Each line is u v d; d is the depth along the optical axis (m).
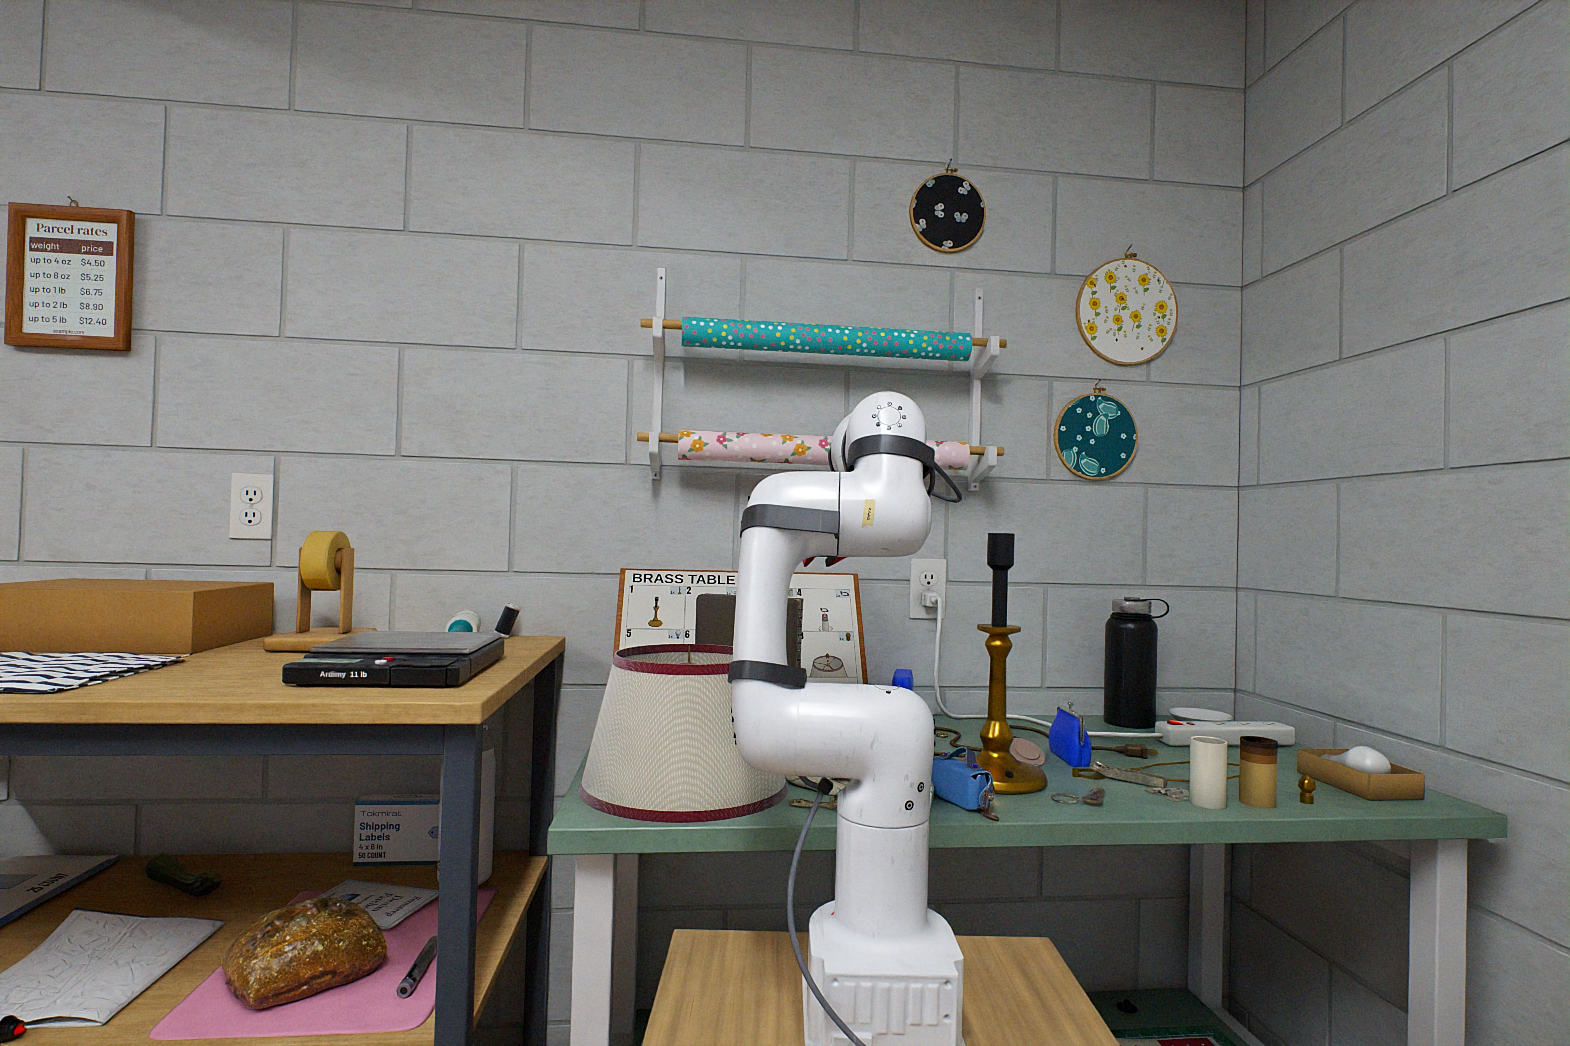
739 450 1.438
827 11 1.580
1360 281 1.370
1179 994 1.570
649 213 1.535
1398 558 1.280
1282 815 1.031
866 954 0.668
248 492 1.440
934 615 1.581
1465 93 1.188
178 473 1.434
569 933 1.498
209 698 0.889
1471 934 1.142
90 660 1.049
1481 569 1.144
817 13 1.577
